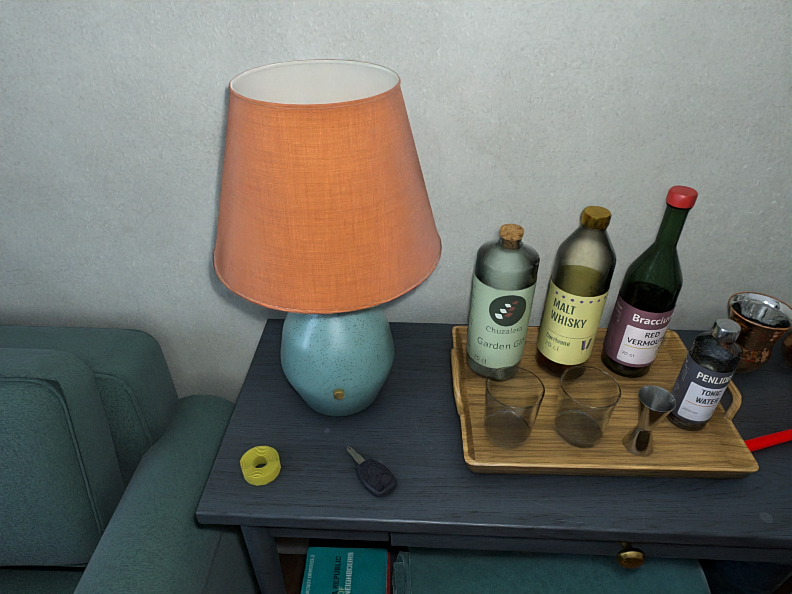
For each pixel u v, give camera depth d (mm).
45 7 687
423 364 844
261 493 660
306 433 735
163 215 859
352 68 610
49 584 922
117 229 878
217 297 952
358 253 532
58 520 853
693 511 640
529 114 739
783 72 693
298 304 544
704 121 734
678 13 659
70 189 839
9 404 769
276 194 508
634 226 832
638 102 723
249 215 530
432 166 790
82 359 855
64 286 953
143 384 879
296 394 793
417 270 582
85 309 982
